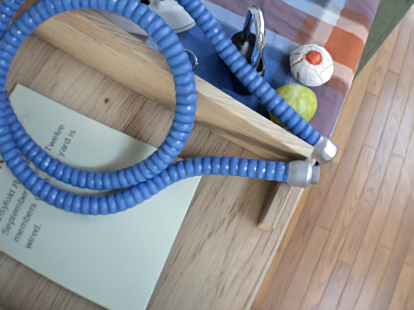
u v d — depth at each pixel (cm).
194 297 30.6
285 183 33.6
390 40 162.9
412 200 131.4
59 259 29.4
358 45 45.2
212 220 34.0
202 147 37.0
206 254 32.5
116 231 31.5
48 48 39.0
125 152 34.9
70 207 30.2
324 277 115.0
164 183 32.7
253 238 33.8
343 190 129.6
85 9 30.5
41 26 36.0
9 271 28.4
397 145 140.6
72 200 30.3
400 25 167.9
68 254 29.8
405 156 139.0
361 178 132.5
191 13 34.3
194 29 42.7
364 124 142.4
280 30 44.6
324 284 114.0
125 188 33.4
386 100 148.7
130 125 36.8
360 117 143.5
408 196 132.0
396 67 156.8
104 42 32.0
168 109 38.2
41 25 35.8
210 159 33.0
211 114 34.2
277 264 115.0
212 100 31.8
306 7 46.7
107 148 34.8
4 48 28.5
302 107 36.2
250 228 34.2
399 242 123.6
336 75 42.8
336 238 121.5
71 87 37.5
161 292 30.3
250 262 32.7
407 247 123.1
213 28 34.8
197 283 31.2
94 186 31.6
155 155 31.4
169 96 35.2
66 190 32.3
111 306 28.5
